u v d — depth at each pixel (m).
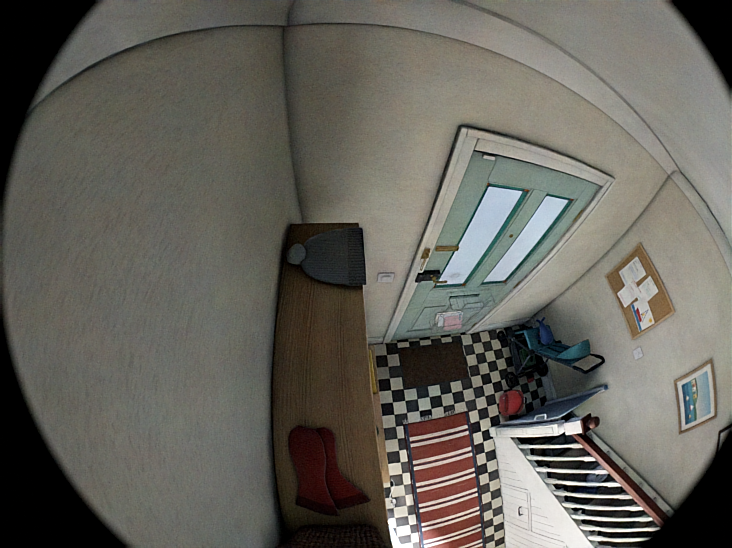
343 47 0.426
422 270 1.255
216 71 0.179
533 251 1.303
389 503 1.325
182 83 0.129
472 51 0.443
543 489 0.908
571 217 1.048
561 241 1.193
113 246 0.089
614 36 0.094
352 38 0.408
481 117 0.616
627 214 1.060
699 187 0.343
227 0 0.110
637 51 0.080
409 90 0.543
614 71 0.223
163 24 0.056
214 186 0.242
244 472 0.204
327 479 0.304
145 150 0.110
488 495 1.352
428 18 0.361
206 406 0.181
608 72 0.261
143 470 0.054
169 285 0.159
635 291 1.134
